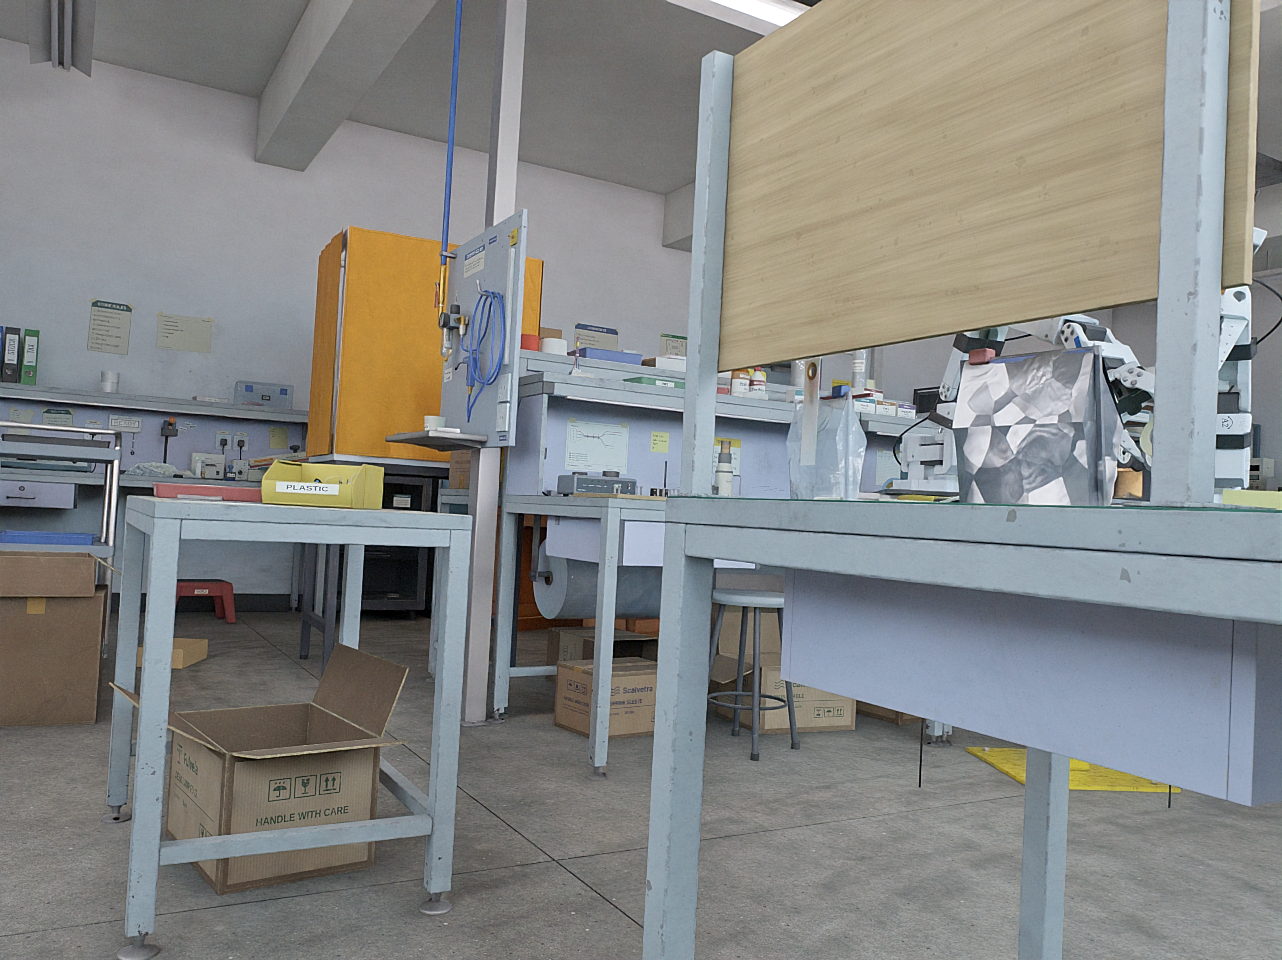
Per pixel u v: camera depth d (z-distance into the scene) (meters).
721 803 2.618
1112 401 0.737
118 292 5.907
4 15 5.337
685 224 7.486
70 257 5.784
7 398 5.583
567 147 6.864
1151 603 0.585
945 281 0.774
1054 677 0.787
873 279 0.844
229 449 6.154
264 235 6.315
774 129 0.978
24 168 5.670
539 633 5.968
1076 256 0.673
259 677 4.057
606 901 1.918
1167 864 2.310
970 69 0.765
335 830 1.738
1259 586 0.533
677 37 5.197
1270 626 0.664
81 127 5.811
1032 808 1.325
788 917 1.887
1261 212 6.779
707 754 3.151
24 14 5.314
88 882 1.873
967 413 0.799
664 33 5.162
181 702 3.502
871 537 0.790
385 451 4.183
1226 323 1.024
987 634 0.846
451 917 1.805
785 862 2.191
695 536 1.007
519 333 3.172
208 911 1.774
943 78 0.788
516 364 3.166
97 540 4.237
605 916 1.847
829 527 0.832
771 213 0.974
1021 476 0.753
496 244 3.357
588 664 3.435
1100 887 2.136
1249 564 0.538
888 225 0.832
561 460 3.564
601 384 3.351
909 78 0.821
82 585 3.112
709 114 1.035
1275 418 9.028
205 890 1.867
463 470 4.059
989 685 0.841
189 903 1.804
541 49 5.415
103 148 5.867
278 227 6.357
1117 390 1.028
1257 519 0.535
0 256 5.613
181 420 6.026
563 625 6.317
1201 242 0.576
